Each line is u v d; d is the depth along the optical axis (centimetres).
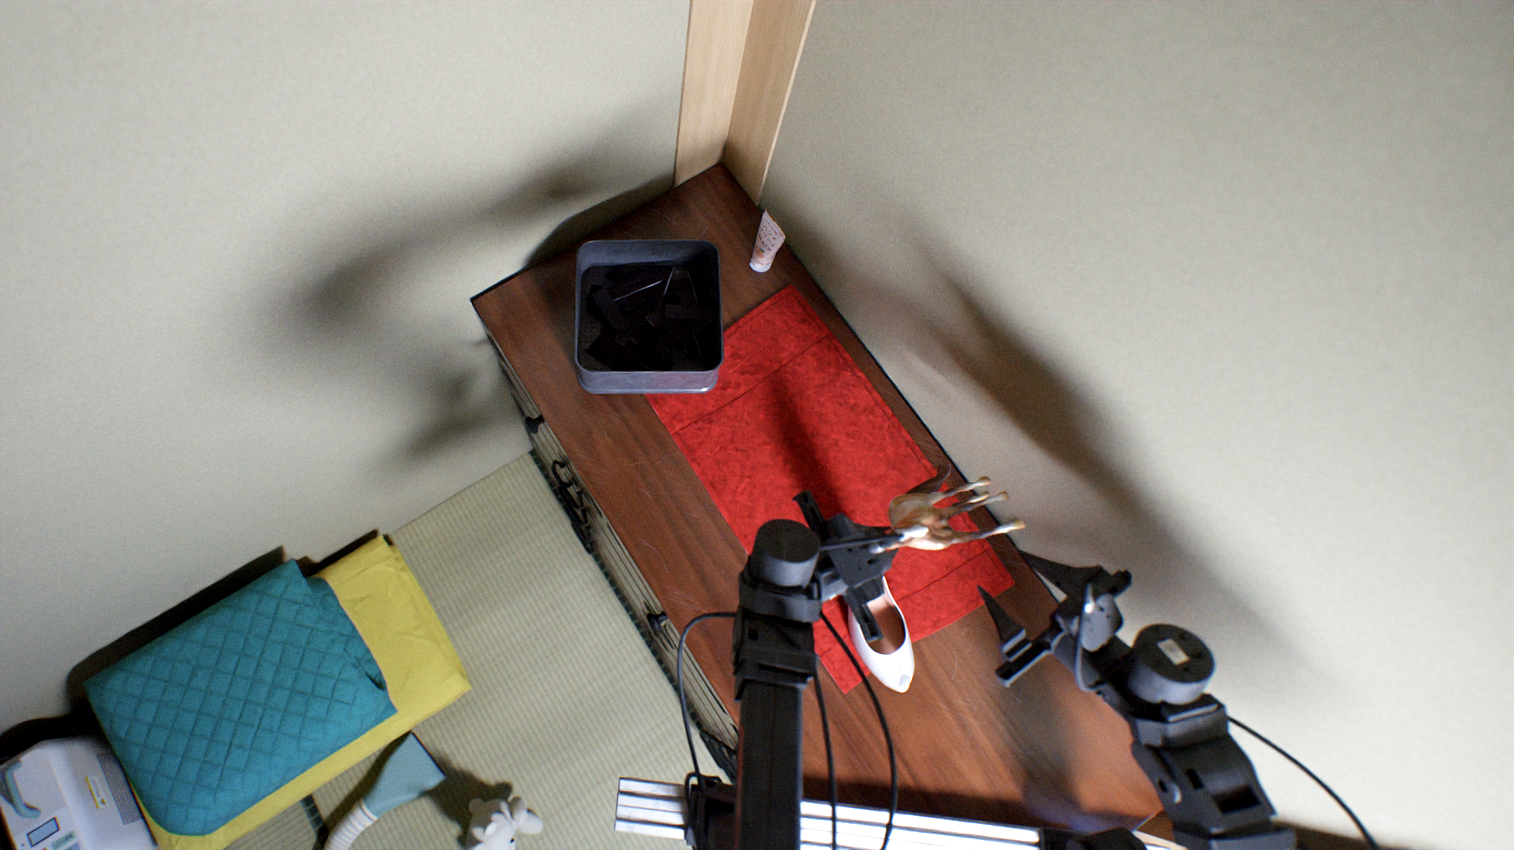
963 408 116.5
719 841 87.3
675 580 120.9
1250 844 72.8
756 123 124.5
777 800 73.3
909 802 112.2
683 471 125.6
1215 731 77.6
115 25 65.2
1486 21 47.0
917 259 107.3
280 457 144.7
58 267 82.2
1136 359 82.8
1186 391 79.3
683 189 139.8
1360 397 64.5
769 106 118.5
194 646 167.2
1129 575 89.7
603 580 214.2
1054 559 116.1
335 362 127.9
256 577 189.0
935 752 114.0
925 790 112.6
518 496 220.6
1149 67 65.3
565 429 127.6
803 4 99.0
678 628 118.9
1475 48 47.9
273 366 119.1
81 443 108.9
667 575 121.1
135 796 190.4
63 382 96.9
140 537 140.7
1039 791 112.6
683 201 139.2
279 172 88.0
